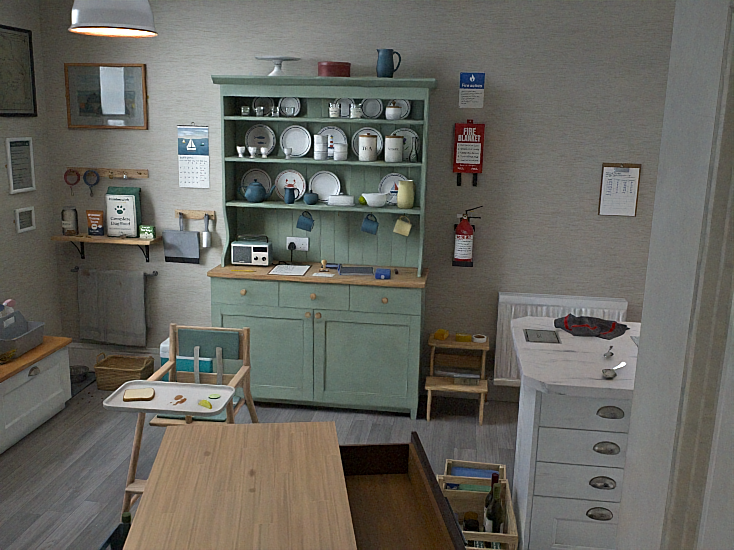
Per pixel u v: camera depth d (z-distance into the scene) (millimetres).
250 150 4369
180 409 2659
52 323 4952
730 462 426
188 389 2852
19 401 3899
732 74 442
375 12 4322
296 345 4373
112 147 4731
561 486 2646
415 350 4269
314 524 1618
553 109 4303
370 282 4201
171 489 1752
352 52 4391
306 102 4459
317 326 4319
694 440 492
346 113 4425
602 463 2605
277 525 1611
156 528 1586
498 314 4492
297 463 1900
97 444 3963
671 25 4115
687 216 505
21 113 4449
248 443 2008
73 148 4769
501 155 4402
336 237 4618
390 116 4232
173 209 4766
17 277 4527
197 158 4663
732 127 447
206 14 4461
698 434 488
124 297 4851
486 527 3051
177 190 4733
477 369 4718
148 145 4694
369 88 4168
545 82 4276
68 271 4968
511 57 4272
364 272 4377
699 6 497
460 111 4379
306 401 4460
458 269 4592
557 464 2630
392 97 4161
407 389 4331
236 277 4307
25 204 4571
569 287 4520
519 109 4330
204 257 4809
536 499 2670
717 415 474
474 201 4485
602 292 4498
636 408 607
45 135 4749
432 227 4556
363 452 2126
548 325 3260
